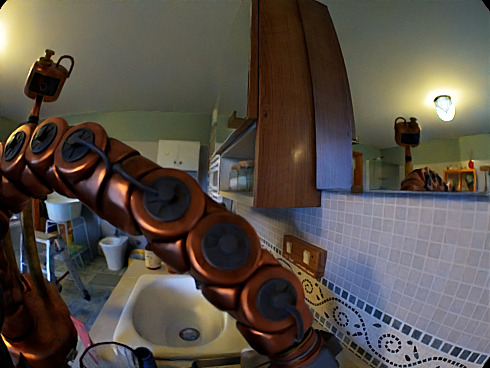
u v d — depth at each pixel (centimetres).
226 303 14.8
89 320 92.7
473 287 5.9
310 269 34.8
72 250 174.0
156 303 53.0
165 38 108.0
